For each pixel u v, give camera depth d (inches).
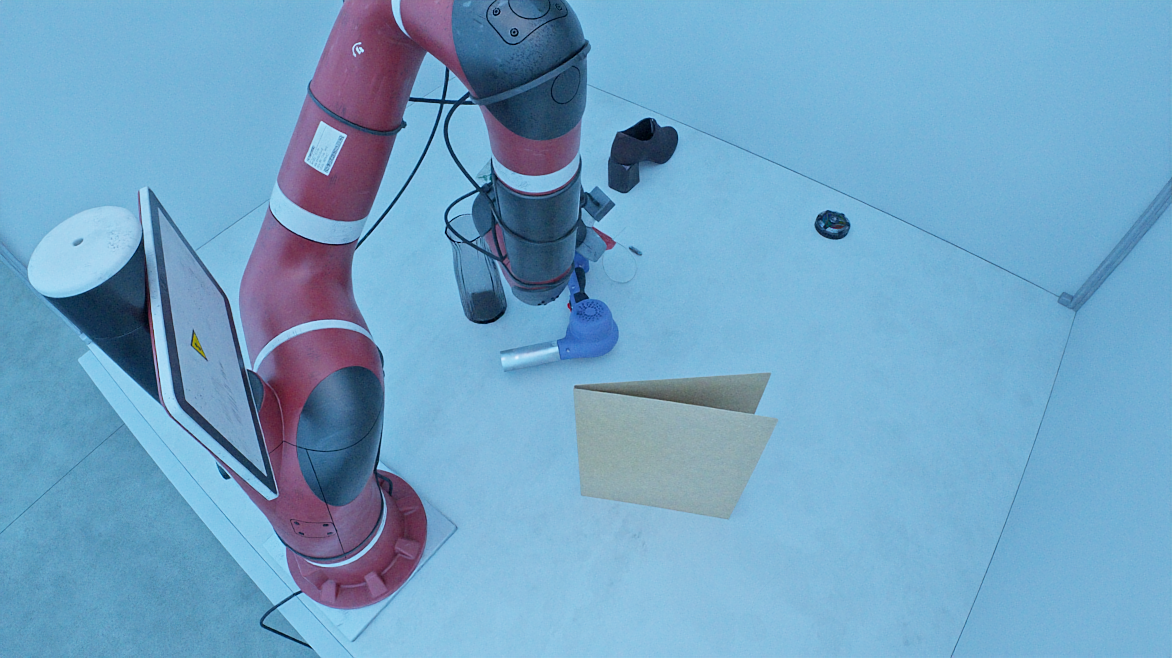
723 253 47.12
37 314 85.90
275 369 23.78
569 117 20.48
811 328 42.65
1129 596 18.31
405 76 23.55
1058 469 30.63
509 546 34.52
